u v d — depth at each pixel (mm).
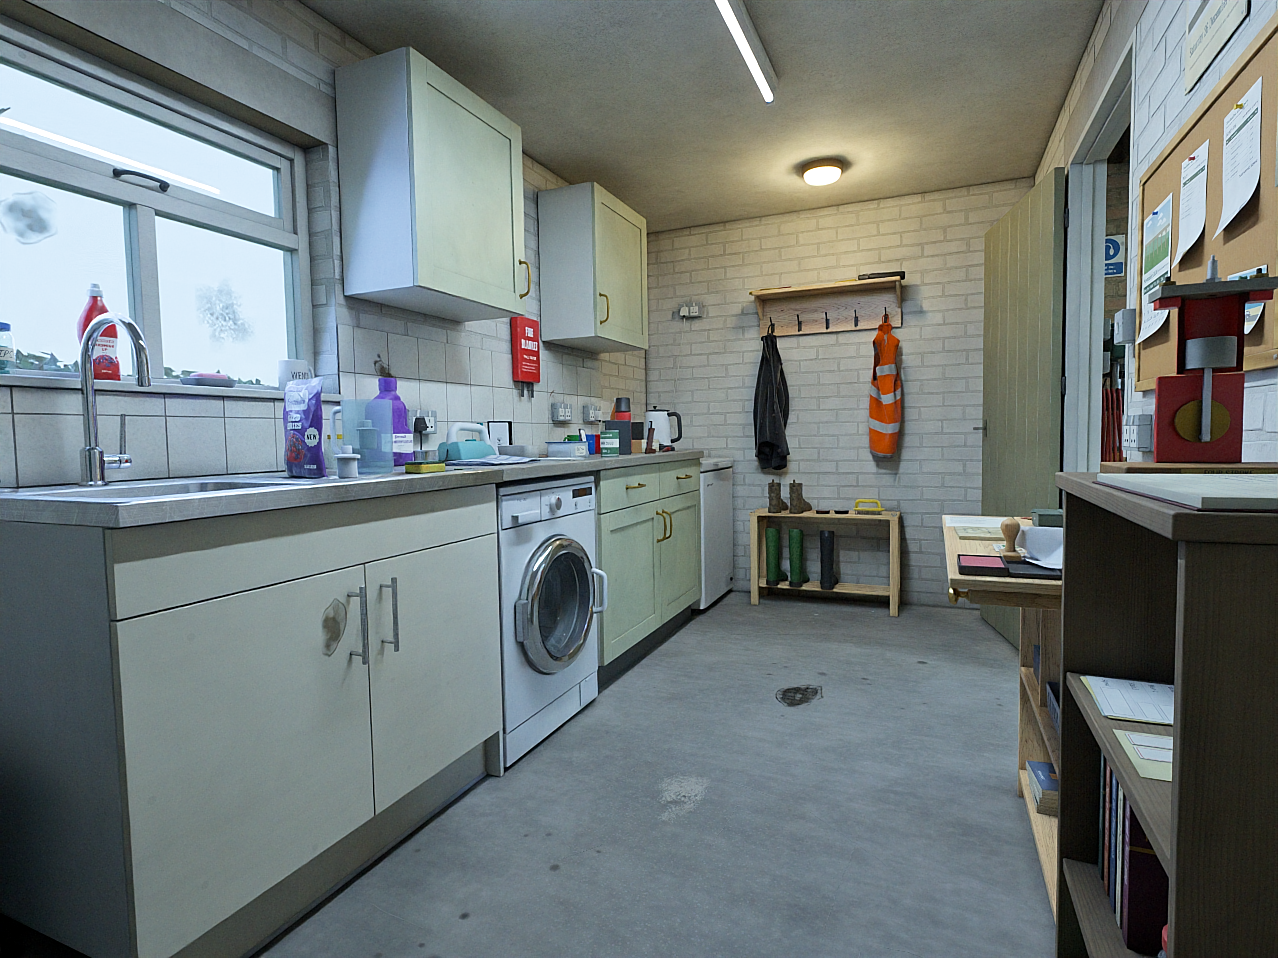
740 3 2017
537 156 3170
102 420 1546
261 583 1270
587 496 2474
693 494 3546
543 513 2195
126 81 1682
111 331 1579
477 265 2333
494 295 2411
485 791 1925
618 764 2069
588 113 2757
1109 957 817
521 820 1776
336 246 2154
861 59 2395
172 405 1688
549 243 3222
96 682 1073
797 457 4111
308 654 1366
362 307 2253
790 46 2306
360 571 1489
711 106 2717
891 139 3056
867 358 3917
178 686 1131
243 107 1883
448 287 2182
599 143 3041
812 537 4105
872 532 3964
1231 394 866
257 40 1898
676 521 3336
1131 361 1779
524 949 1328
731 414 4259
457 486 1752
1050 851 1479
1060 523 1545
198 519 1160
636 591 2890
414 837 1708
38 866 1176
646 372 4473
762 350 4000
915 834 1682
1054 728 1443
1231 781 512
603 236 3219
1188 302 869
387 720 1566
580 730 2313
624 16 2124
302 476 1721
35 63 1523
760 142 3062
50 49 1537
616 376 4065
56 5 1464
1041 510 1624
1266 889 507
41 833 1165
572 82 2514
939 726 2293
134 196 1700
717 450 4311
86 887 1120
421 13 2091
